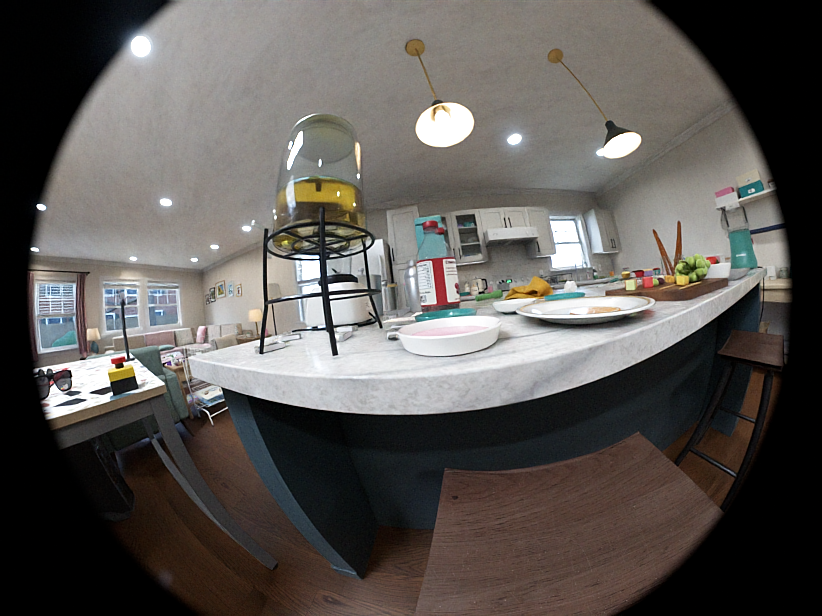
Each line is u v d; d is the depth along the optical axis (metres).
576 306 0.262
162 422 0.161
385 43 0.534
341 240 0.288
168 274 2.589
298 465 0.261
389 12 0.325
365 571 0.240
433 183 2.401
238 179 1.401
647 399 0.310
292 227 0.201
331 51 0.522
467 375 0.127
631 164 1.244
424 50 0.601
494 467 0.397
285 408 0.285
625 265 1.991
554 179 2.126
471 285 2.710
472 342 0.157
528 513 0.130
